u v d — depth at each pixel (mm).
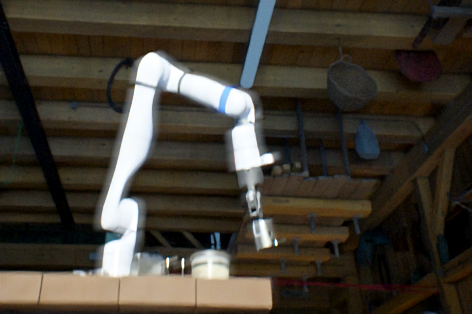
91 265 8684
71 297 993
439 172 6216
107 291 1001
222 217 9270
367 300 8505
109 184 7735
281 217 5936
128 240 1581
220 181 7861
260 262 7312
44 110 6291
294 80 5675
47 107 6314
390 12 5063
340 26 4952
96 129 6420
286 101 6351
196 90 1596
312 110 6510
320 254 6701
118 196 1608
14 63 5085
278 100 6335
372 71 5798
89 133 7034
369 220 7984
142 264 1082
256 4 4982
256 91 5714
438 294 6424
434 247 6265
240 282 1025
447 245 6088
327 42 5024
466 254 5638
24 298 986
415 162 6617
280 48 5519
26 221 8975
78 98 6338
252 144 1503
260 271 7298
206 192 7942
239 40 5009
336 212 5511
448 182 6158
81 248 8796
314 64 5742
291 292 9791
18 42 5479
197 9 4948
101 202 8494
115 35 4965
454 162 6128
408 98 5794
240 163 1493
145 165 7837
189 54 5618
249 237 6492
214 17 4913
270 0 4417
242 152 1495
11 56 4996
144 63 1671
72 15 4819
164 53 5608
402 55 5154
